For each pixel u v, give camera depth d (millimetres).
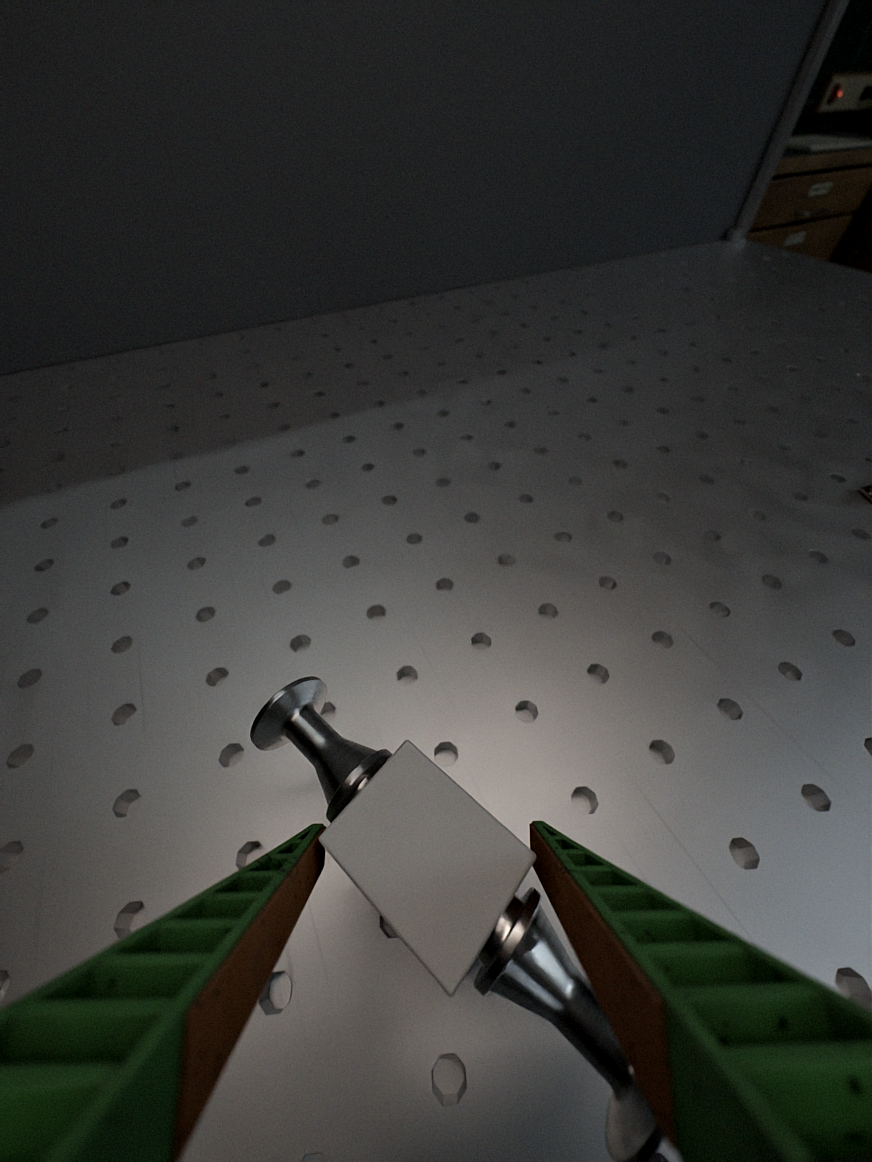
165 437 408
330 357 515
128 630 269
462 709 233
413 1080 148
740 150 716
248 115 444
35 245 440
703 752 217
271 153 471
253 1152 138
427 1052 152
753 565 296
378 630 266
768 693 237
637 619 269
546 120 564
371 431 410
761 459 374
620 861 188
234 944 78
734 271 704
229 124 442
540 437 400
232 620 272
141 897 182
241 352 527
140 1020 61
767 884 182
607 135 610
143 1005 63
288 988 172
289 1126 142
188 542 318
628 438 397
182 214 473
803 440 392
